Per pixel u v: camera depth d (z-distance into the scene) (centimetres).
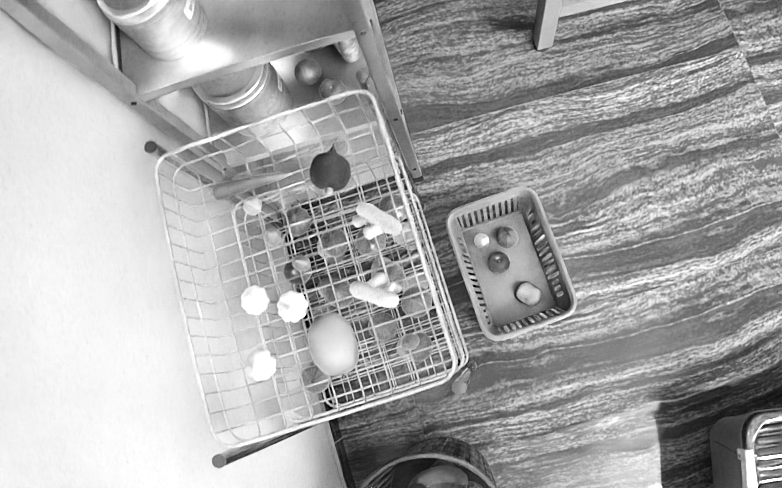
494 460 144.4
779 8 175.9
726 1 176.0
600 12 174.1
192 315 86.6
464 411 147.2
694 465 144.5
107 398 58.8
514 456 144.7
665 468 144.3
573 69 169.5
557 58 170.2
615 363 150.4
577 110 166.5
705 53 171.5
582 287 154.9
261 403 103.1
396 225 86.3
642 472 144.0
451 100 166.7
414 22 172.4
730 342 151.9
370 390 148.0
